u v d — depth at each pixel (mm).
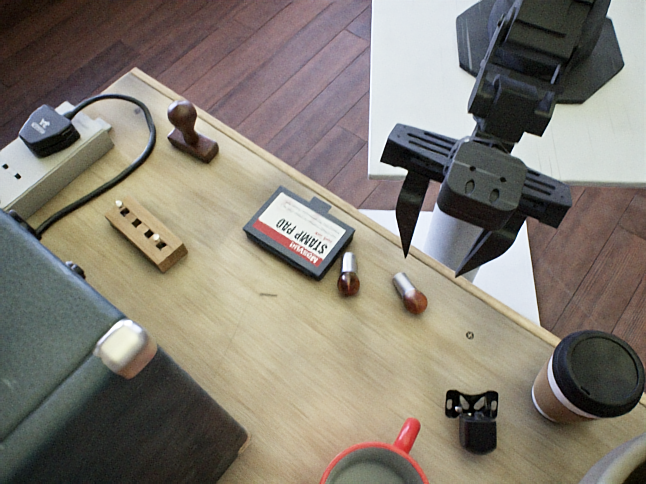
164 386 259
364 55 1953
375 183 1687
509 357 512
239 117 1828
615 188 1657
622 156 625
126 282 559
